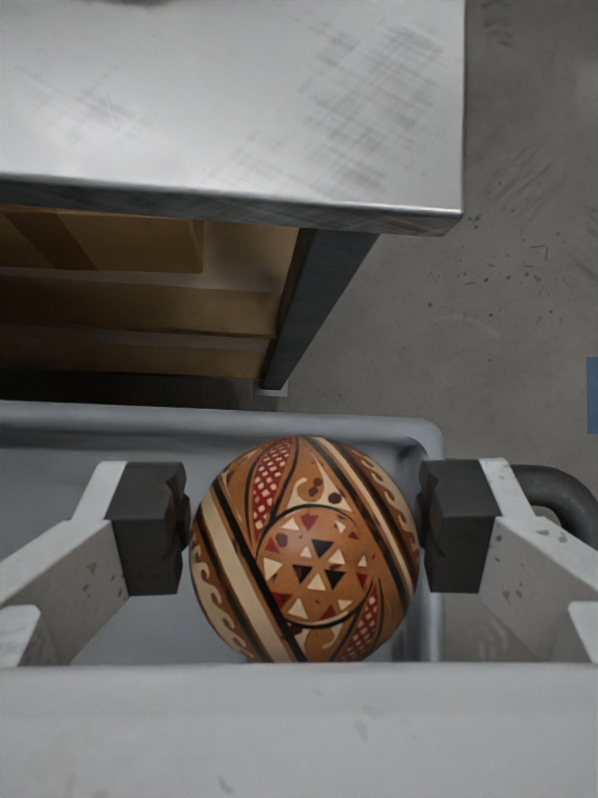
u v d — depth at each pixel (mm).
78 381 1091
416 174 258
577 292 1215
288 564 81
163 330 623
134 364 967
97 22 249
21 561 82
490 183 1217
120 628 256
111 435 258
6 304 604
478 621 1128
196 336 982
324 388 1139
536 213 1222
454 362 1172
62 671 60
